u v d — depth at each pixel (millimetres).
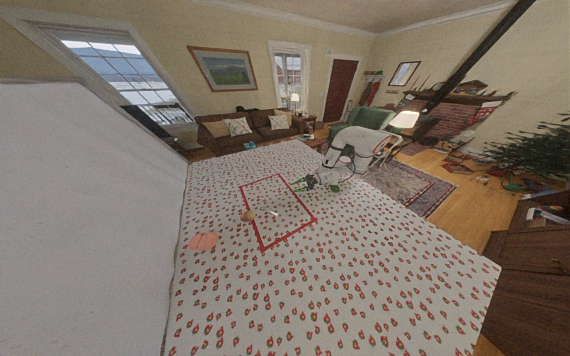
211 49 1811
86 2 1219
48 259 284
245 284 485
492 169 1955
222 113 2530
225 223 689
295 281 492
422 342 378
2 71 1270
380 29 2529
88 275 319
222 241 613
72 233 332
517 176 1982
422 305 439
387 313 425
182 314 424
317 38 2349
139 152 701
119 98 1799
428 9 1793
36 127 379
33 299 243
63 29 1297
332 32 2392
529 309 649
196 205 787
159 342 374
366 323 407
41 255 279
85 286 304
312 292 467
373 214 733
